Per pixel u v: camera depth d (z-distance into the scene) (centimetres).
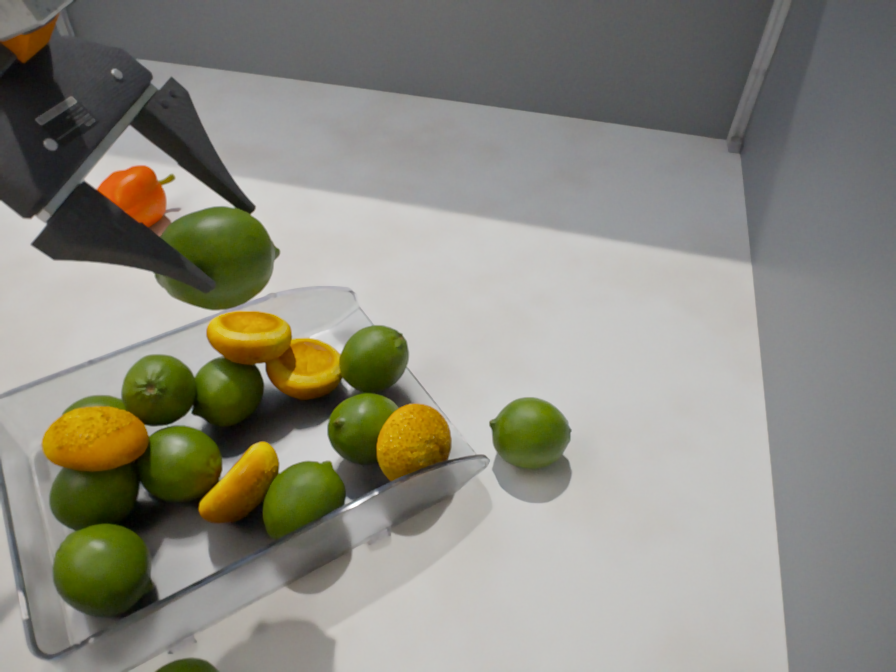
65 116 30.9
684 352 70.1
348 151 98.6
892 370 41.7
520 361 68.8
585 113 106.2
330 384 61.8
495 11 98.9
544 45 100.4
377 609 50.3
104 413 51.0
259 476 51.0
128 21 116.6
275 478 51.9
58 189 30.5
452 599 50.9
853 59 59.5
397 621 49.7
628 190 92.2
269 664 47.3
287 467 52.5
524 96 106.9
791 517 52.9
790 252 66.8
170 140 36.8
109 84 33.6
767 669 47.5
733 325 73.1
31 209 29.4
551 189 92.0
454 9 100.3
